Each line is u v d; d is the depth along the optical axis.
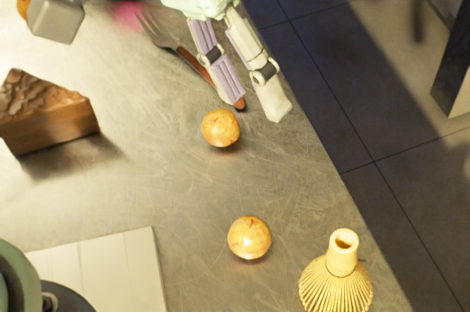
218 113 0.699
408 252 1.615
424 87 1.905
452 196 1.701
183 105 0.751
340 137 1.811
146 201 0.681
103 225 0.666
